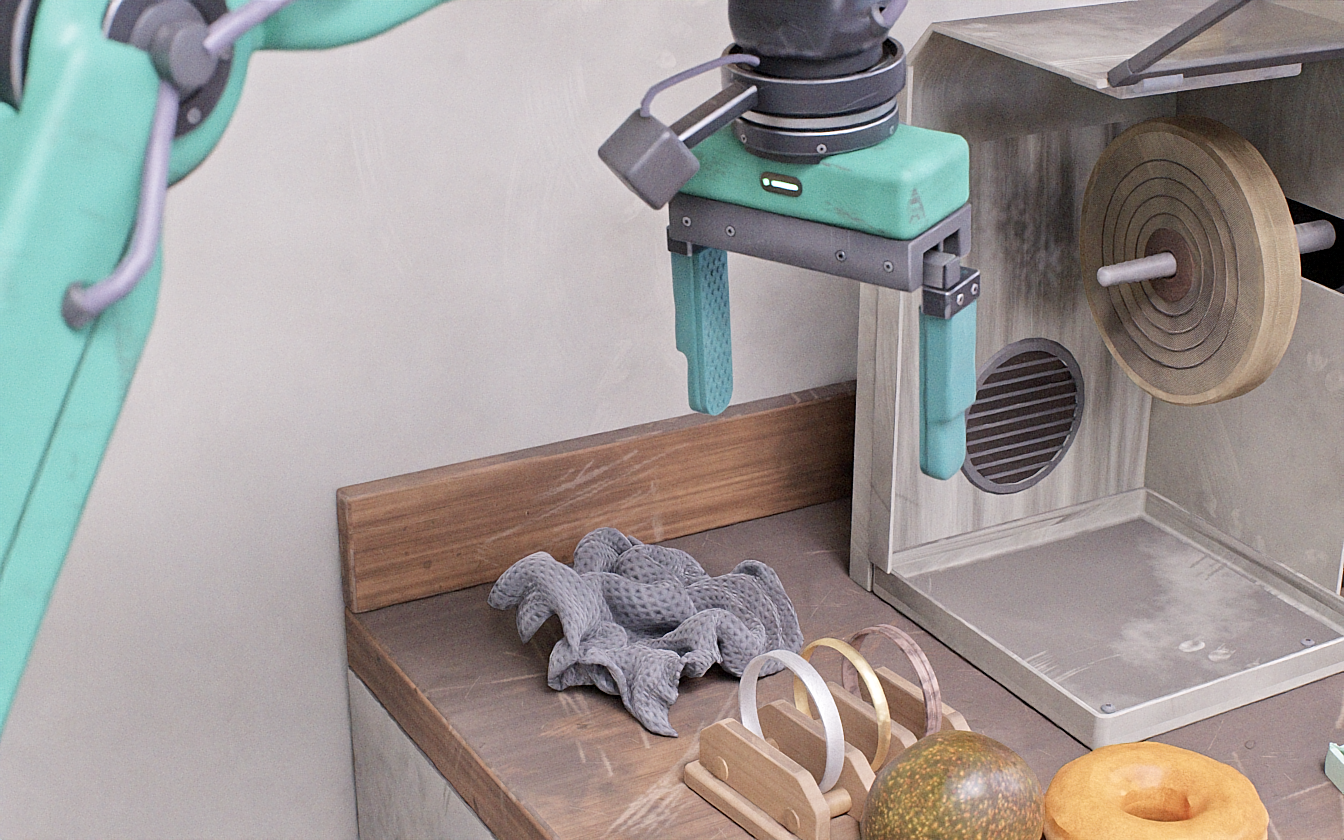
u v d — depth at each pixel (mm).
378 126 1130
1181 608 1198
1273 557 1213
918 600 1181
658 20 1189
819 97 790
